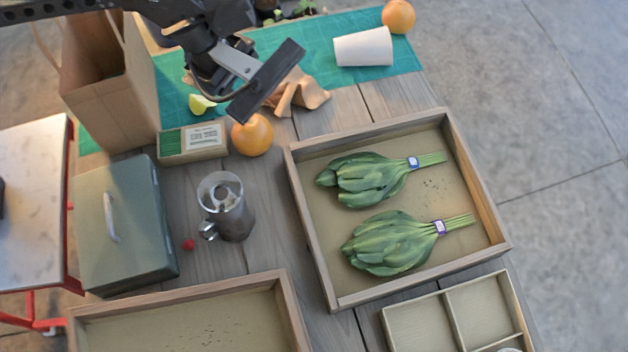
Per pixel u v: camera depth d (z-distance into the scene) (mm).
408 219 766
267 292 682
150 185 731
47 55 614
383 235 731
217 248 764
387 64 903
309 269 750
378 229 742
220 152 821
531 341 693
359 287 728
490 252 698
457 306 719
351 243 735
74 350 513
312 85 898
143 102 740
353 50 877
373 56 879
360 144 829
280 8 1471
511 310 707
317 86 904
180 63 936
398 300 728
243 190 811
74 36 764
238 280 614
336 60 940
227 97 512
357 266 712
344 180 769
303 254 761
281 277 635
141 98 729
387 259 716
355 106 891
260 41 962
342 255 751
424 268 742
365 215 782
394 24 924
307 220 724
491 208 736
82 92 654
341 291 725
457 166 825
